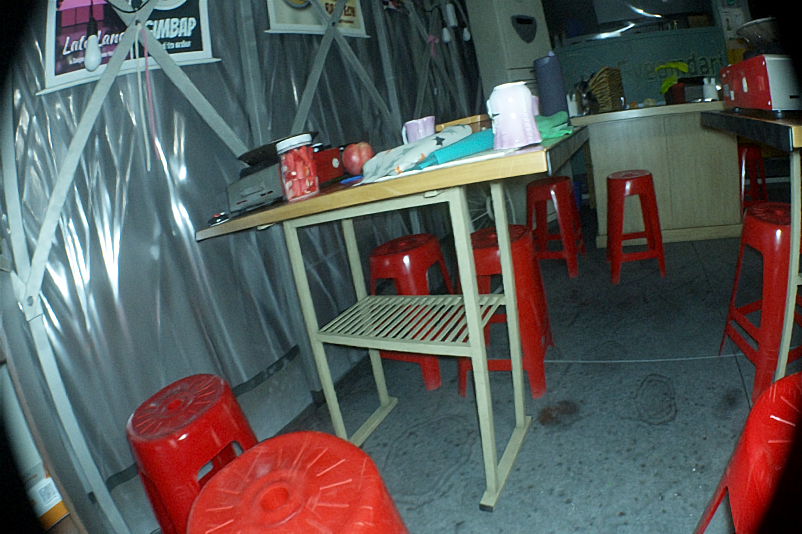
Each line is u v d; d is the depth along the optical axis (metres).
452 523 0.884
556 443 1.030
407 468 1.126
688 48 2.535
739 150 1.846
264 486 0.471
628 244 2.266
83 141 0.750
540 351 1.263
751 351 0.776
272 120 3.091
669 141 1.953
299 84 3.349
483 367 0.836
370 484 0.444
